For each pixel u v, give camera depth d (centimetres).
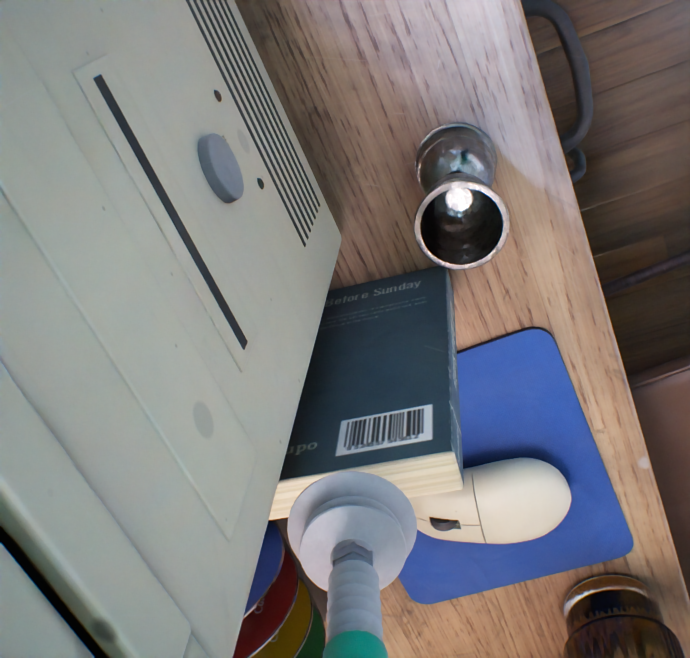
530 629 59.8
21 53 19.0
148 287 21.3
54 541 14.6
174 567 18.5
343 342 40.7
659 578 56.0
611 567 55.9
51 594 16.2
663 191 117.6
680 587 56.2
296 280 33.8
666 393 81.5
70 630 14.8
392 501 26.1
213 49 33.0
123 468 17.8
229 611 20.2
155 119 25.4
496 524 49.6
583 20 107.1
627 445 50.6
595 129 114.1
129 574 16.4
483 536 50.8
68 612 16.5
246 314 27.2
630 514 53.4
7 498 14.0
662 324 128.4
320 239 39.5
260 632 48.6
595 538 54.2
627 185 117.7
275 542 51.2
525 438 50.7
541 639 60.3
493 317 47.0
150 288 21.4
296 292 33.3
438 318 40.0
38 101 19.1
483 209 37.3
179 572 18.7
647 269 102.4
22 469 14.4
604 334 46.8
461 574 57.2
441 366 35.8
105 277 19.4
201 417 21.8
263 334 28.4
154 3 28.4
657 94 110.9
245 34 38.3
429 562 56.9
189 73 29.5
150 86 25.8
